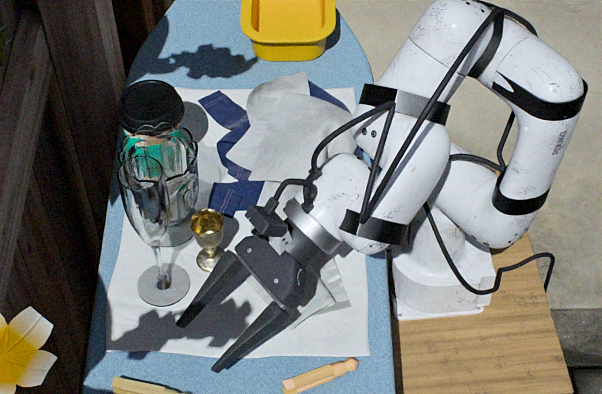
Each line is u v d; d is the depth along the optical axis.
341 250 1.404
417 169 1.153
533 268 1.582
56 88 1.782
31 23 1.540
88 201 2.030
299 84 1.558
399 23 2.998
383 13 3.026
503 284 1.564
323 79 1.608
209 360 1.300
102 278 1.380
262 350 1.308
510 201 1.253
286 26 1.677
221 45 1.658
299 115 1.519
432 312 1.523
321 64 1.629
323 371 1.268
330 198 1.204
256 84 1.603
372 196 1.169
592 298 2.406
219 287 1.276
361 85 1.599
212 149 1.519
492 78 1.208
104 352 1.309
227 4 1.719
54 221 1.757
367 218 1.154
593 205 2.576
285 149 1.474
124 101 1.400
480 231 1.308
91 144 1.729
